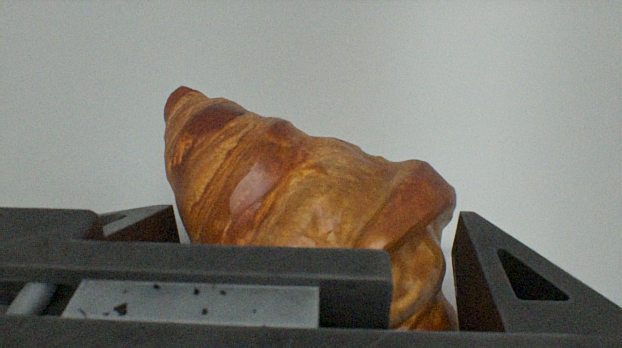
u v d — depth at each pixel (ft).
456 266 0.443
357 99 0.569
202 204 0.425
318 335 0.219
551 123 0.566
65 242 0.275
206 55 0.575
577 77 0.573
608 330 0.314
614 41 0.579
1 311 0.282
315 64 0.574
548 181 0.558
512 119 0.567
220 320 0.237
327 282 0.251
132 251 0.268
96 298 0.250
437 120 0.566
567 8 0.584
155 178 0.557
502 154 0.562
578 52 0.577
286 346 0.214
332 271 0.253
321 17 0.582
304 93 0.570
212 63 0.574
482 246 0.391
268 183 0.412
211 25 0.580
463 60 0.575
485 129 0.565
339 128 0.565
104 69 0.573
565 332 0.313
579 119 0.567
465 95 0.570
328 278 0.250
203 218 0.423
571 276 0.358
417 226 0.375
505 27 0.581
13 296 0.285
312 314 0.239
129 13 0.582
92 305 0.246
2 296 0.285
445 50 0.577
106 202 0.554
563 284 0.351
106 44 0.577
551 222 0.552
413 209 0.376
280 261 0.260
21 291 0.265
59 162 0.559
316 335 0.219
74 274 0.260
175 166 0.458
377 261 0.258
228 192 0.409
